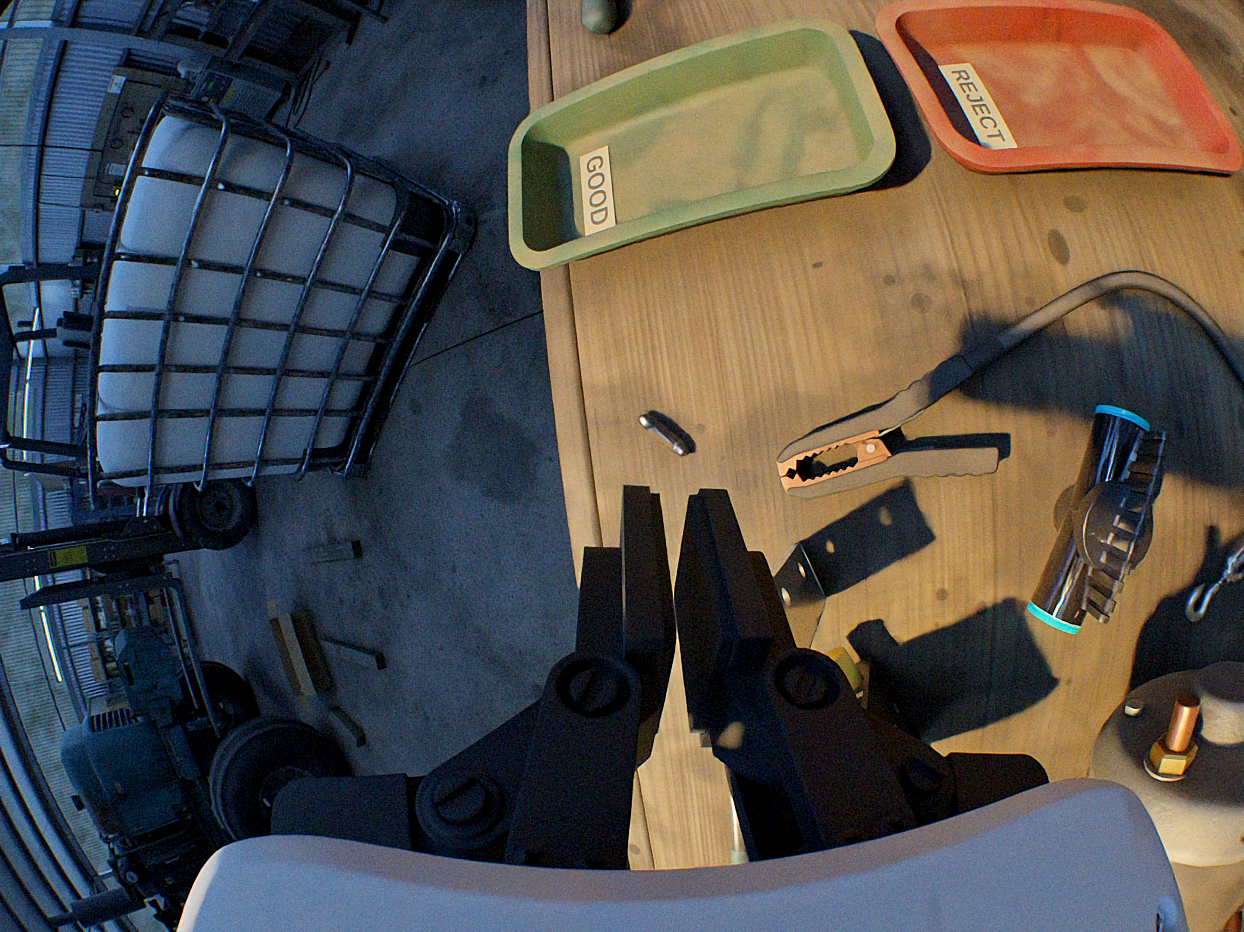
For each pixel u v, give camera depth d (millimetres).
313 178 946
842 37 150
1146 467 106
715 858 256
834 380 209
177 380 953
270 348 1179
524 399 1443
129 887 1088
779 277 215
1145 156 93
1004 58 135
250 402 1229
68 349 4650
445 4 1580
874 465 189
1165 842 50
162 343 828
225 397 1136
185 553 4237
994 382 175
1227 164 62
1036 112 136
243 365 1130
